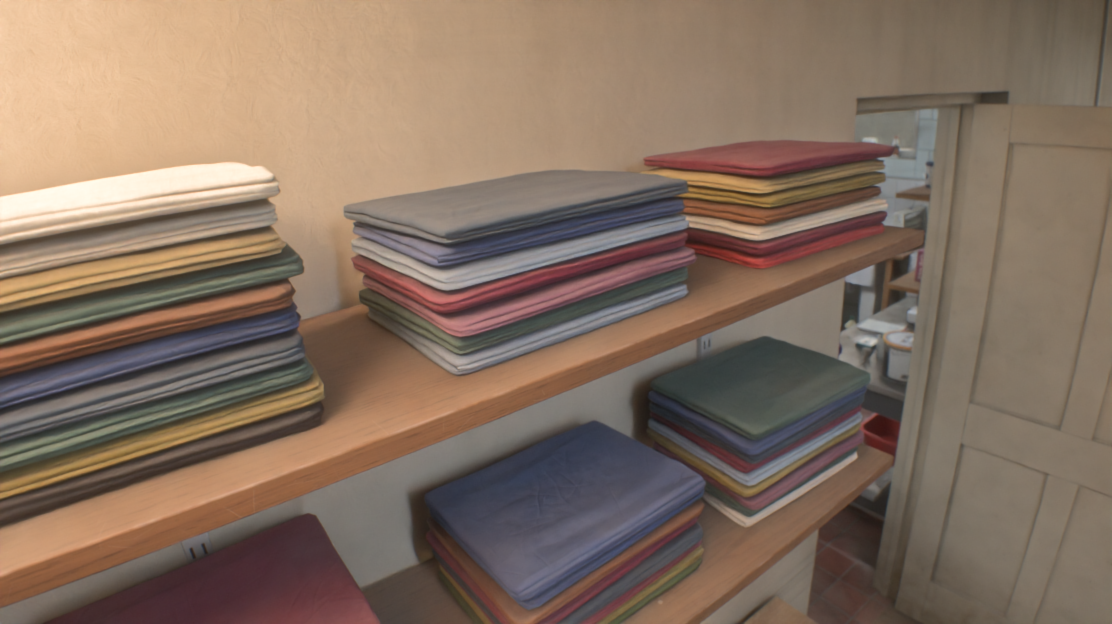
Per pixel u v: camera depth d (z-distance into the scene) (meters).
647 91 0.827
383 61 0.608
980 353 1.864
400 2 0.603
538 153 0.745
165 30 0.488
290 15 0.545
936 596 2.172
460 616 0.675
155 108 0.498
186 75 0.506
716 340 1.048
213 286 0.337
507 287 0.453
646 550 0.652
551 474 0.705
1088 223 1.539
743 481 0.762
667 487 0.667
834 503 0.812
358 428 0.386
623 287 0.537
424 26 0.624
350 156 0.611
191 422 0.346
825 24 1.040
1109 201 1.484
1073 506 1.729
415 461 0.740
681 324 0.522
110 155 0.485
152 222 0.318
